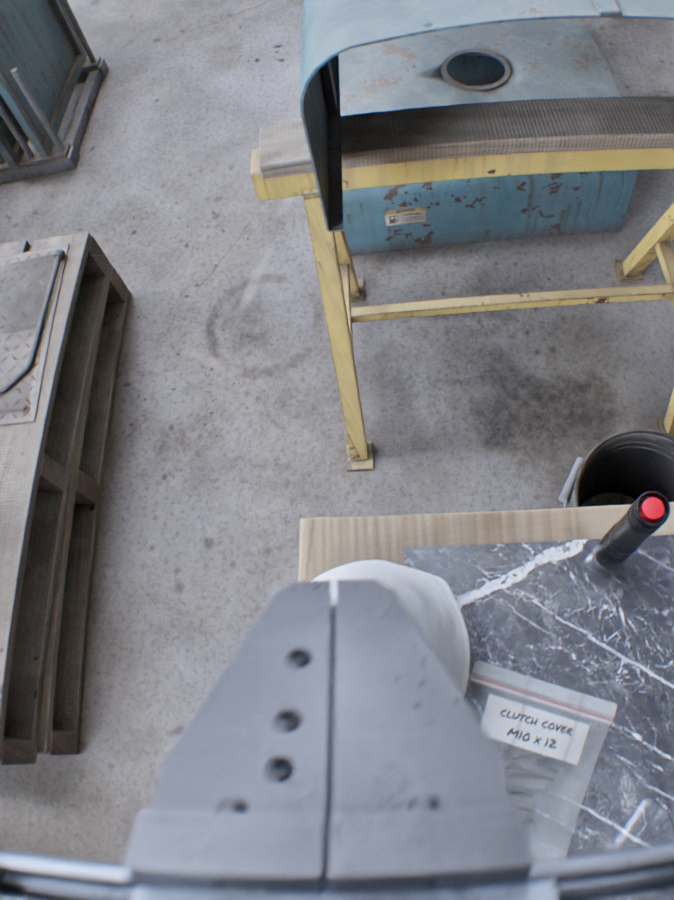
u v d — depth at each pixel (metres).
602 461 1.228
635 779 0.437
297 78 2.047
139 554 1.478
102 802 1.270
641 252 1.428
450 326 1.590
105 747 1.316
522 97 1.474
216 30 2.240
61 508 1.367
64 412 1.460
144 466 1.563
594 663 0.476
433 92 1.514
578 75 1.479
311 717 0.137
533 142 0.893
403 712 0.137
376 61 1.592
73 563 1.469
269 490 1.493
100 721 1.340
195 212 1.863
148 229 1.865
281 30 2.178
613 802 0.433
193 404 1.609
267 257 1.755
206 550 1.459
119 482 1.557
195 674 1.354
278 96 2.021
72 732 1.301
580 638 0.485
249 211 1.832
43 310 1.406
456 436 1.478
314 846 0.105
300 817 0.110
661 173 1.691
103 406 1.621
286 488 1.489
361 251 1.698
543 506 1.386
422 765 0.125
